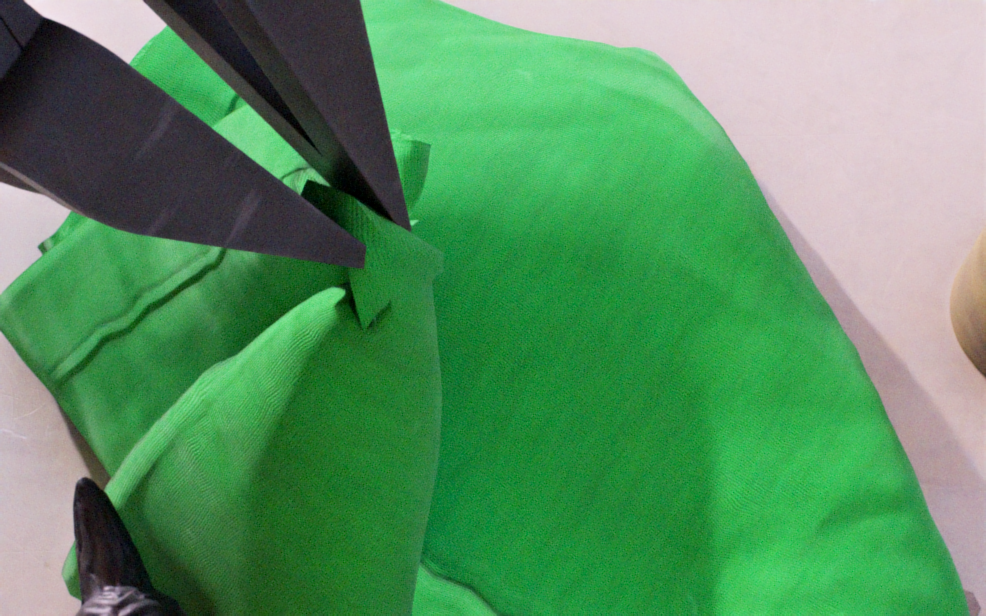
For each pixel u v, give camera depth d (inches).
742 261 17.26
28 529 17.39
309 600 14.61
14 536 17.37
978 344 17.69
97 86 11.43
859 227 18.39
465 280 16.92
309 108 12.89
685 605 16.81
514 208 17.09
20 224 18.20
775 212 18.41
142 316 16.17
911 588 16.56
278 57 12.46
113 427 16.56
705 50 18.86
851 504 16.77
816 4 19.03
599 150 17.42
